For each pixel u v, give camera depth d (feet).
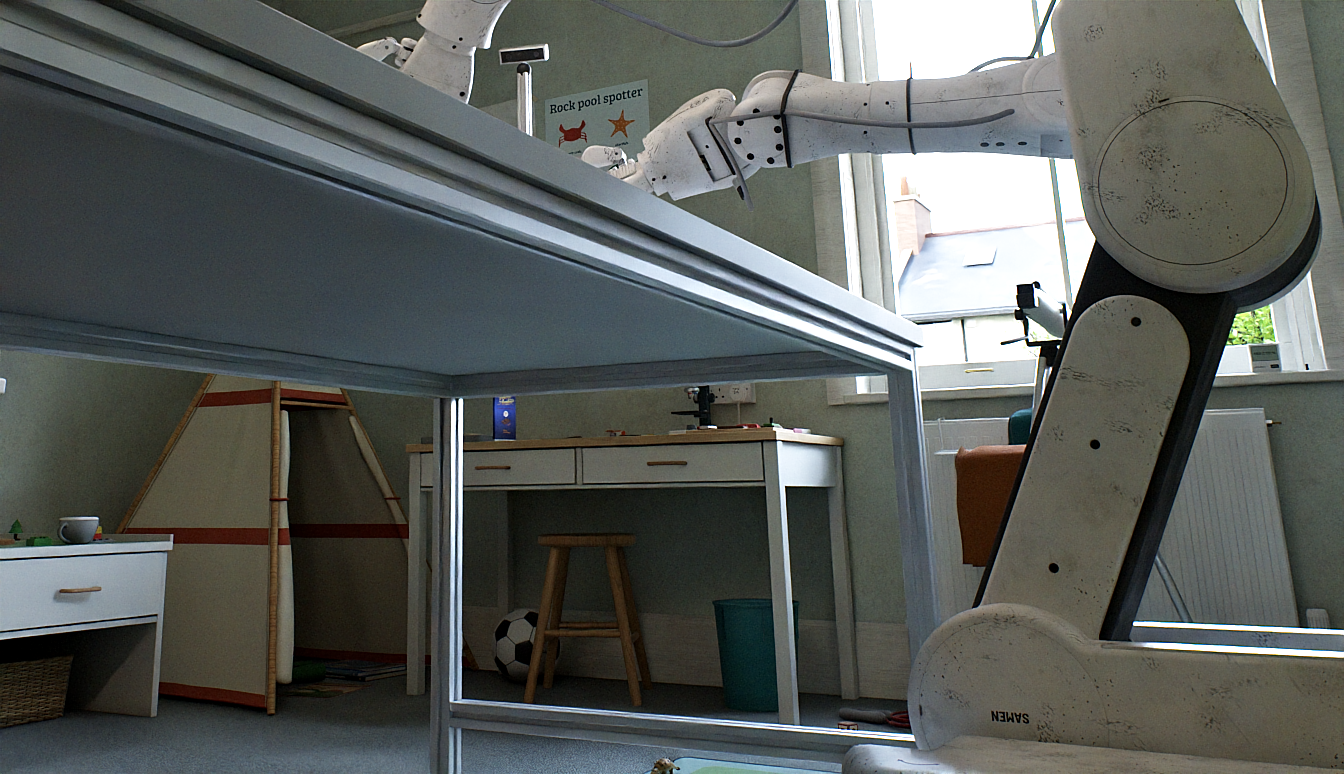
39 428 13.277
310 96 2.234
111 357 5.183
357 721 10.541
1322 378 10.182
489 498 14.170
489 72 15.510
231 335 5.518
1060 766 2.646
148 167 2.745
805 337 4.739
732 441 10.830
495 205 2.756
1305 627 9.973
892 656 11.483
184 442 13.344
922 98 4.188
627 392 13.557
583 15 14.955
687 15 14.201
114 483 14.014
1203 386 3.194
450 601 7.064
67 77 1.770
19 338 4.801
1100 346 3.164
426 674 13.346
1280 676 2.719
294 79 2.182
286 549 11.900
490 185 2.750
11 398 13.038
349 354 6.277
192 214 3.197
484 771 8.548
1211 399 10.660
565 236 3.031
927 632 5.768
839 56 13.426
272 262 3.848
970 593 11.064
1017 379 11.949
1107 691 2.896
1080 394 3.166
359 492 13.965
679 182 4.568
